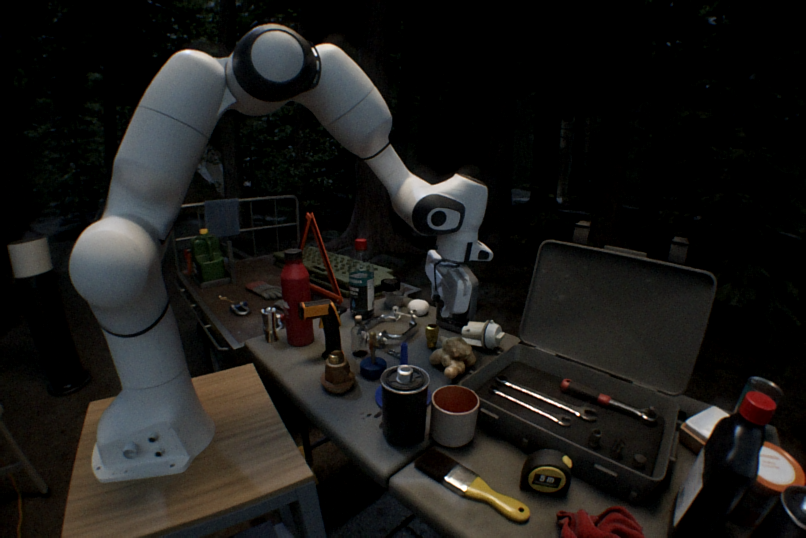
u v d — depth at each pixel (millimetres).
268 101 395
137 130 333
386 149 644
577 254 682
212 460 457
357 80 467
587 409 556
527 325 754
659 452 448
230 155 6225
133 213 393
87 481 362
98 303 304
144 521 330
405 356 628
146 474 398
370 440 544
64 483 967
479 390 640
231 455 473
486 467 485
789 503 216
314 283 1775
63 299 2960
